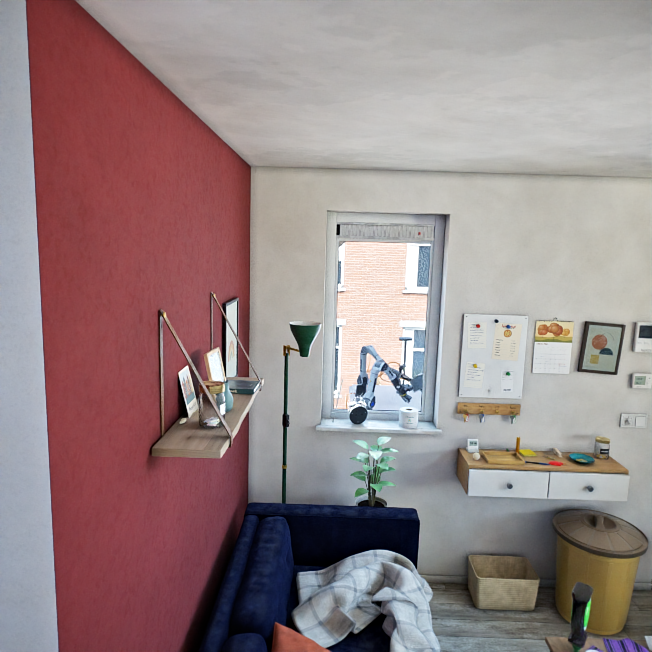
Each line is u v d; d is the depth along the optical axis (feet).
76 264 3.229
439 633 9.131
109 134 3.632
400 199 9.470
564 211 9.460
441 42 3.575
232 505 8.692
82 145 3.257
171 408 5.229
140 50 3.894
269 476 10.275
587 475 9.253
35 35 2.724
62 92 3.005
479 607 9.777
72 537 3.288
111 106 3.649
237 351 8.433
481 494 9.332
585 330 9.705
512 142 6.719
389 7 3.082
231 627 6.115
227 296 7.758
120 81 3.784
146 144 4.330
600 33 3.353
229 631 6.136
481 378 9.888
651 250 9.539
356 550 8.632
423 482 10.249
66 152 3.070
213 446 4.710
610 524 9.515
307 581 8.009
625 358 9.836
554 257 9.582
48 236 2.907
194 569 6.336
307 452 10.192
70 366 3.196
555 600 9.912
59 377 3.071
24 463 3.000
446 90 4.636
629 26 3.239
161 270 4.799
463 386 9.915
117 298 3.852
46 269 2.897
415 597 7.388
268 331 9.856
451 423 10.067
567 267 9.605
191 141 5.632
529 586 9.662
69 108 3.088
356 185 9.445
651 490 10.207
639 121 5.492
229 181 7.641
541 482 9.284
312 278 9.700
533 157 7.715
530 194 9.425
